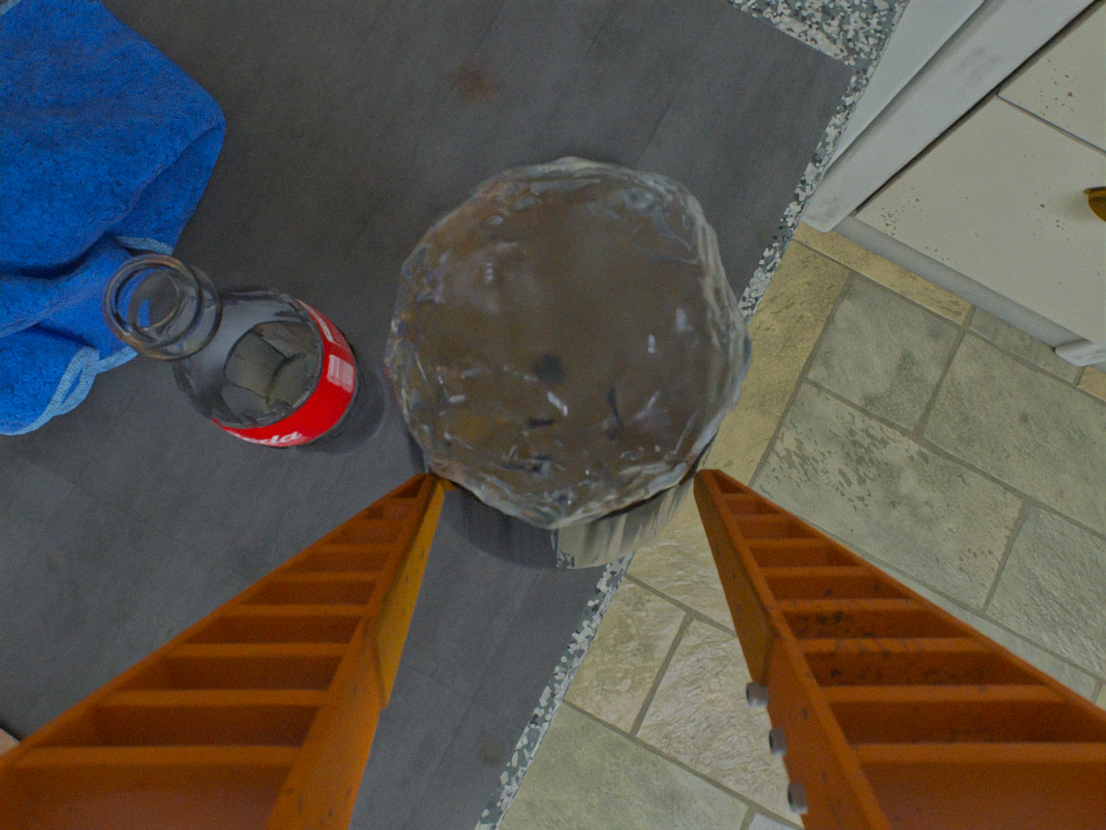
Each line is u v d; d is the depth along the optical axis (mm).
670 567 1222
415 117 355
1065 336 1273
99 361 322
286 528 322
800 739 85
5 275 285
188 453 324
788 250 1322
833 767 75
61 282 290
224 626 103
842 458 1269
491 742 313
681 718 1186
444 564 323
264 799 78
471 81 360
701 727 1186
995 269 1163
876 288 1321
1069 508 1280
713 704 1192
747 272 353
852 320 1309
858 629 101
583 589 325
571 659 322
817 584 109
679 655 1201
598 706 1180
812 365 1291
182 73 335
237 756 77
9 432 305
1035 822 77
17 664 307
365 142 351
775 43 373
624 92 364
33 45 338
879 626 101
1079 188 930
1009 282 1176
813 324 1303
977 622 1239
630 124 361
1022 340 1323
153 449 323
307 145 349
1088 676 1236
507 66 362
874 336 1306
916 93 931
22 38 341
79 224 303
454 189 350
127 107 319
